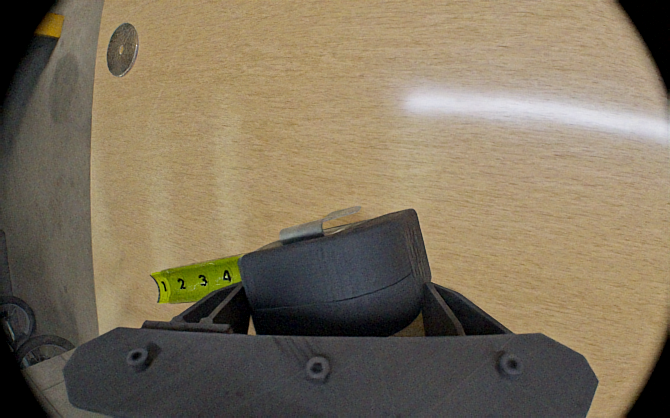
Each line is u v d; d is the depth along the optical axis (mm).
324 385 56
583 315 143
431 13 155
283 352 62
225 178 221
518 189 150
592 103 132
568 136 138
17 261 2290
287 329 115
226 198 222
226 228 226
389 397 54
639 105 123
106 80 267
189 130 230
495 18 143
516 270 154
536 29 137
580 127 135
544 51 137
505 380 55
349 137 181
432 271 171
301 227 121
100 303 313
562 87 136
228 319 113
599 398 141
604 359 140
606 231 135
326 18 178
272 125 200
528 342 62
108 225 287
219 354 62
